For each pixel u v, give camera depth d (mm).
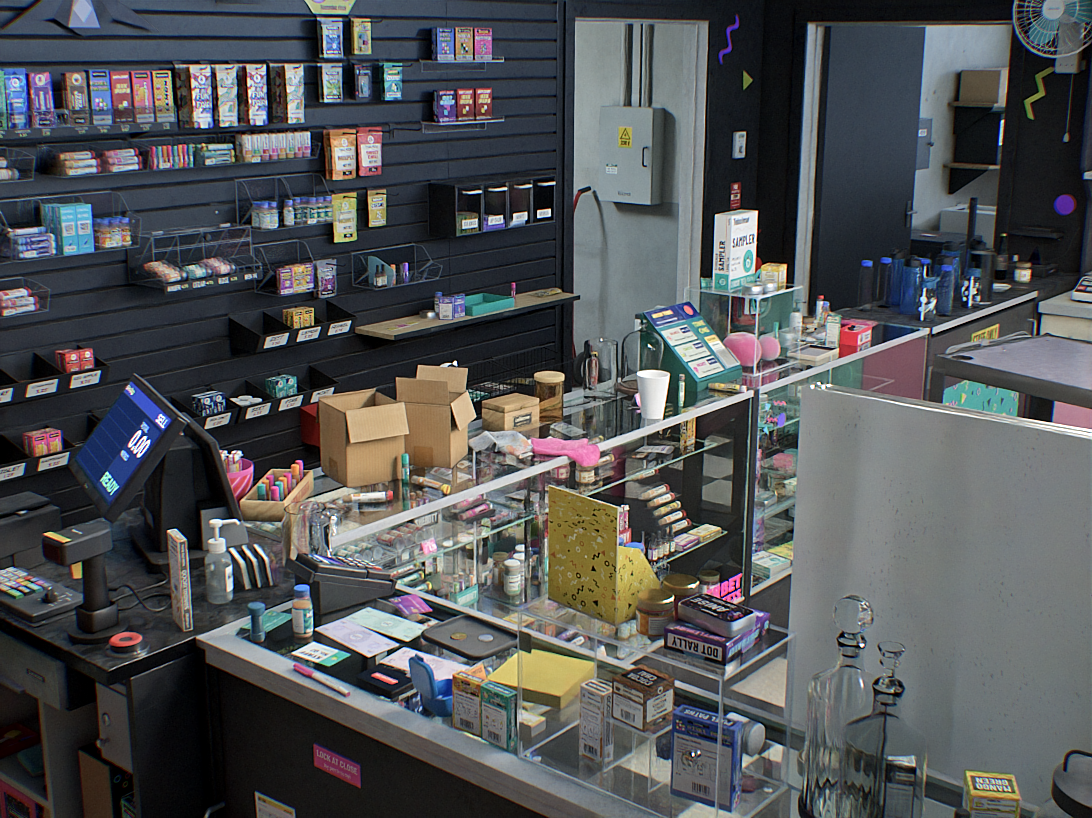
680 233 6996
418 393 3310
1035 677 1976
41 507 2741
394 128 5137
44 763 2698
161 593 2565
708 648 1753
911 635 2091
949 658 2065
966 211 8514
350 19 4900
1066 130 6185
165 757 2385
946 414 1989
